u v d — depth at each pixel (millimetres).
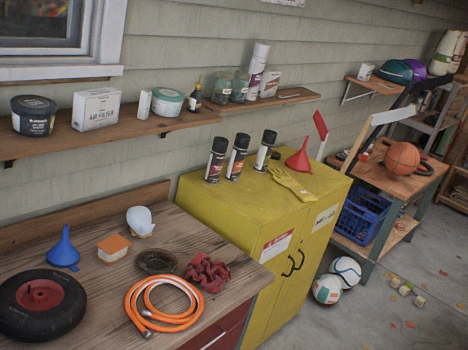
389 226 3049
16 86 1244
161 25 1531
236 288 1552
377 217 3175
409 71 2992
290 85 2399
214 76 1875
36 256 1453
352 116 3272
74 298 1238
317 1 2220
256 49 1909
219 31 1766
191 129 1919
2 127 1186
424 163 3550
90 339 1222
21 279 1254
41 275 1286
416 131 4914
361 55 2903
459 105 5036
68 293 1252
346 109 3113
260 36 1982
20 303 1189
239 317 1676
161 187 1893
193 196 1958
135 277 1479
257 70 1938
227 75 1787
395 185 3049
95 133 1291
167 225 1784
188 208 1992
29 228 1462
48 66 1252
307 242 2318
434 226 4426
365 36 2820
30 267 1404
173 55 1639
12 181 1361
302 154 2342
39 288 1264
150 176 1842
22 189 1411
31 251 1467
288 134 2622
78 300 1236
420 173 3325
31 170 1398
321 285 2892
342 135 3284
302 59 2351
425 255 3875
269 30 2018
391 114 2436
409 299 3252
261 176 2177
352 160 2850
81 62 1354
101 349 1203
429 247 4019
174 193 2020
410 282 3332
